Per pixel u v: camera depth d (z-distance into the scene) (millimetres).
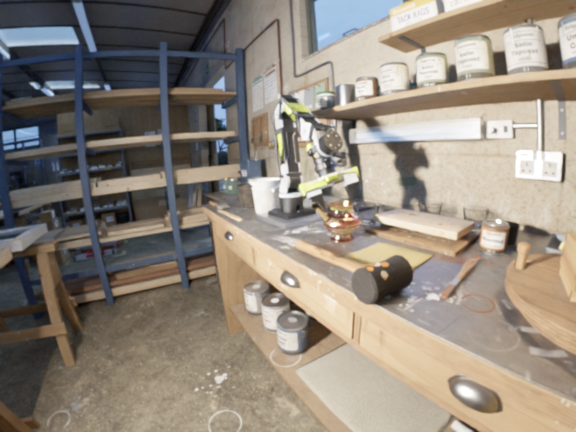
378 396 847
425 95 684
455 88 586
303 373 1001
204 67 3607
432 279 471
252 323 1407
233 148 2878
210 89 2286
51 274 1198
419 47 867
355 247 686
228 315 1588
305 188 761
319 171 768
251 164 2072
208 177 2361
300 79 1624
